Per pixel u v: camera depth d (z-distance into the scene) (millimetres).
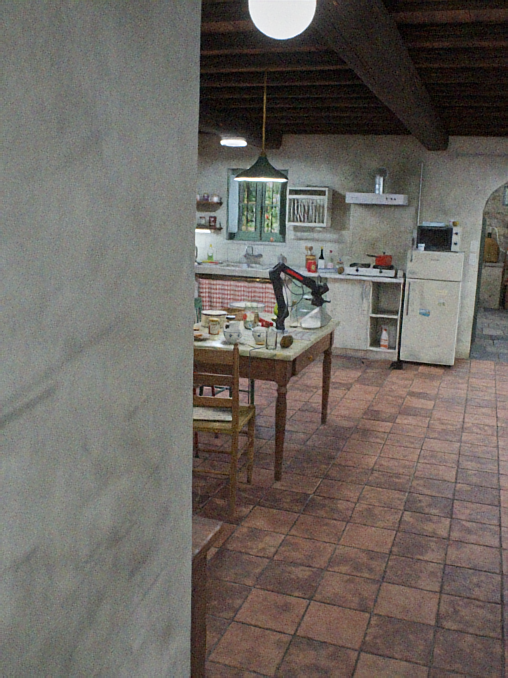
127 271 649
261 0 1712
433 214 7172
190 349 810
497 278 11258
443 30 3077
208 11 2915
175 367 775
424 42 3144
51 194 521
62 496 575
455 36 3071
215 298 7519
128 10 600
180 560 839
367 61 2924
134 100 627
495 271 11249
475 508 3578
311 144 7473
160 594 792
